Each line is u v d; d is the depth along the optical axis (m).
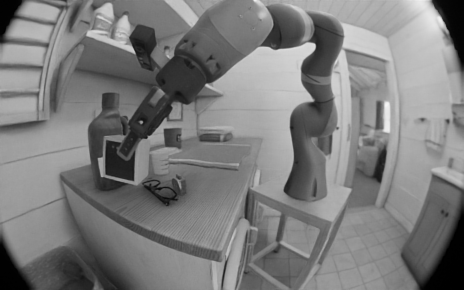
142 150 0.216
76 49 0.254
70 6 0.210
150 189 0.366
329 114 0.558
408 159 0.884
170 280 0.245
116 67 0.530
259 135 1.585
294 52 1.377
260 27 0.222
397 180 1.049
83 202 0.308
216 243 0.203
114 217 0.250
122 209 0.261
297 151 0.667
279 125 1.520
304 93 1.414
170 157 0.724
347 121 1.343
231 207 0.314
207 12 0.210
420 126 0.680
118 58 0.447
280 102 1.490
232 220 0.267
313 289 0.584
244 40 0.222
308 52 1.336
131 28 0.662
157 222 0.242
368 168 2.425
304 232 1.264
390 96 1.135
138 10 0.534
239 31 0.209
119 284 0.405
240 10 0.197
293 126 0.664
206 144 1.141
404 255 0.360
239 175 0.515
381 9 0.558
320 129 0.602
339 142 1.369
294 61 1.392
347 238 0.989
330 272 0.683
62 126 0.383
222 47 0.210
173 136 0.944
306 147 0.632
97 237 0.326
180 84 0.207
